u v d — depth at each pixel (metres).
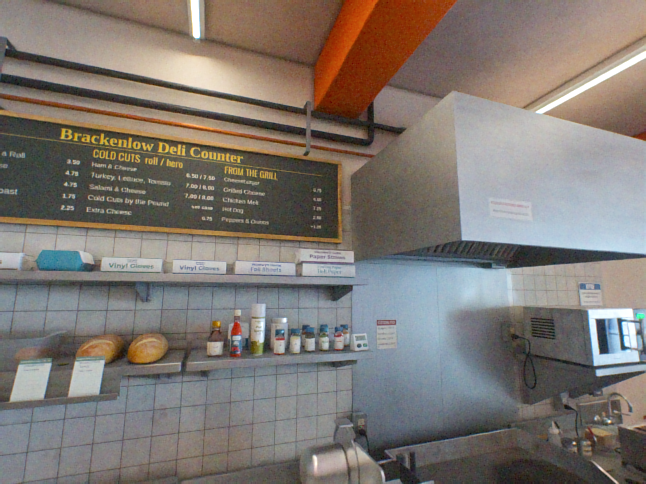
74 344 1.335
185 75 1.658
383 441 1.731
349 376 1.723
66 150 1.417
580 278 2.440
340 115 1.916
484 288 2.111
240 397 1.529
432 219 1.163
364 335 1.487
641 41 1.694
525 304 2.217
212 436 1.466
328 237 1.776
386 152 1.511
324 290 1.745
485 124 1.127
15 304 1.299
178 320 1.487
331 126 1.904
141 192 1.494
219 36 1.697
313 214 1.765
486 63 1.883
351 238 1.839
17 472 1.229
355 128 1.958
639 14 1.547
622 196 1.334
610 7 1.510
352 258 1.597
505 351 2.095
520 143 1.173
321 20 1.593
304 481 1.240
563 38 1.695
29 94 1.417
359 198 1.767
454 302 2.015
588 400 2.288
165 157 1.551
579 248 1.200
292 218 1.722
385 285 1.869
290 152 1.793
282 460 1.552
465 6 1.510
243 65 1.773
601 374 1.680
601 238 1.250
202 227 1.562
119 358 1.255
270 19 1.589
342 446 1.325
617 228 1.293
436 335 1.937
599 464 1.733
